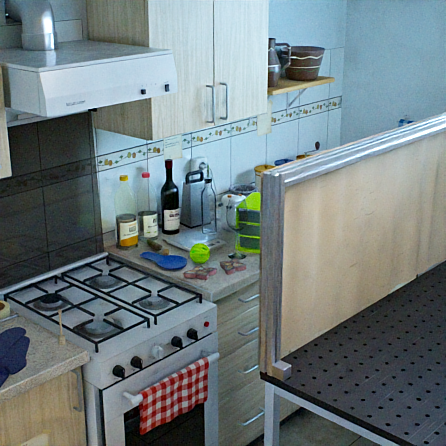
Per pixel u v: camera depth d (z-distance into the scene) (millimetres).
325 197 2150
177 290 2628
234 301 2714
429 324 2338
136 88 2266
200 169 3219
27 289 2637
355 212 2274
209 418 2624
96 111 2681
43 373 2079
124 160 2924
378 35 3701
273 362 2054
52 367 2100
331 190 2157
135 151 2955
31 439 2153
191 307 2503
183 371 2372
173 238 2962
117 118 2669
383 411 1903
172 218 3032
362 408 1916
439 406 1921
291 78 3419
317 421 3302
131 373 2289
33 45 2363
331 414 1953
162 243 2971
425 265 2711
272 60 3218
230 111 2831
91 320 2339
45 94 2038
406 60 3631
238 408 2884
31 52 2332
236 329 2761
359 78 3835
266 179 1894
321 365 2114
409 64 3626
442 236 2762
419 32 3550
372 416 1883
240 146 3419
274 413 2113
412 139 2335
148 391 2268
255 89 2909
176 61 2570
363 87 3832
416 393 1978
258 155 3530
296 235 2082
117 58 2213
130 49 2381
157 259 2796
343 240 2272
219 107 2781
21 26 2466
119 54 2271
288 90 3258
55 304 2510
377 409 1911
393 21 3627
